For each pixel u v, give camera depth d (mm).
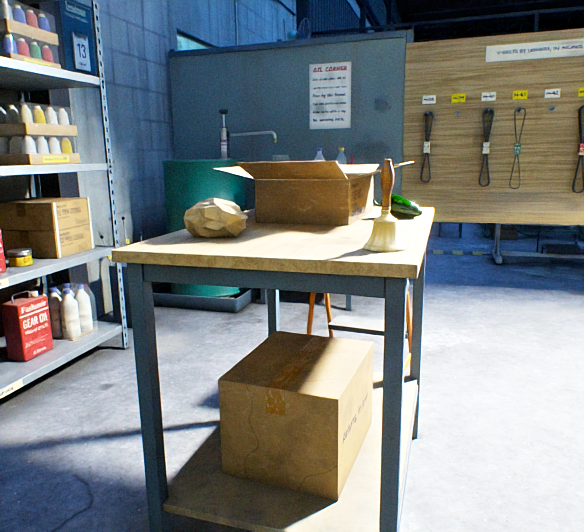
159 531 1145
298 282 919
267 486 1191
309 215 1305
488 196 3333
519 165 3238
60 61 2614
